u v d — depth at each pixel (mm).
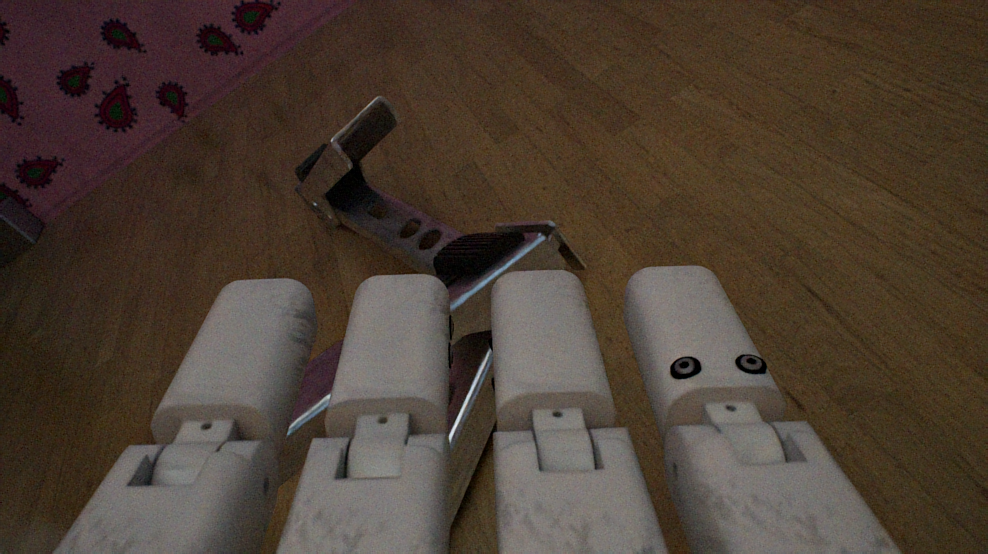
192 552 63
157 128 635
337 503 68
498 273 200
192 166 539
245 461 75
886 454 149
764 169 225
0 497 335
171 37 601
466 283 195
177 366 334
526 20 403
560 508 66
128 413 328
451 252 205
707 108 262
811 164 216
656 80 292
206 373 87
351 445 78
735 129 245
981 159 186
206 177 504
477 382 197
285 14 616
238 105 590
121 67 602
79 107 609
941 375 154
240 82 634
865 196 198
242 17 608
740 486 69
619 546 62
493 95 359
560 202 268
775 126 236
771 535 63
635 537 63
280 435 88
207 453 77
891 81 223
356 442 78
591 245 242
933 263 173
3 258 618
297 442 151
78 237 565
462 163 328
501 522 67
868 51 238
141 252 467
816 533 63
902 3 246
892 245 183
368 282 104
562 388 84
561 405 84
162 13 590
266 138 495
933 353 158
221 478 71
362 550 62
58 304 480
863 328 171
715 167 237
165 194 526
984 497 135
